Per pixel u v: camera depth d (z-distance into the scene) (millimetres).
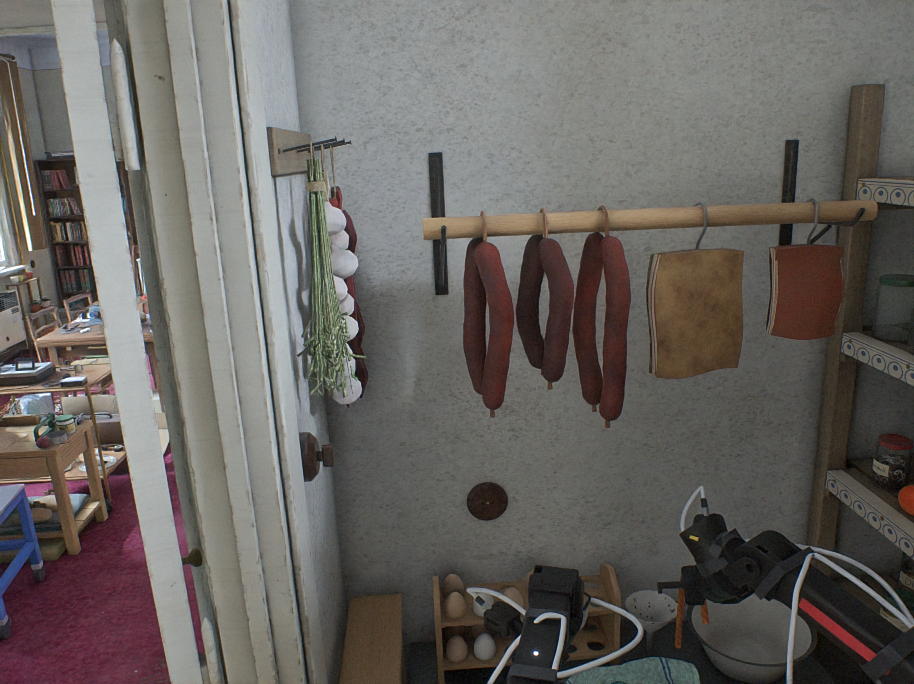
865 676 1555
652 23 1163
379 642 1249
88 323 4358
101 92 724
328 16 1130
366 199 1211
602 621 1411
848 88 1209
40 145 7479
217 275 775
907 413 1384
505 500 1368
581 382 1141
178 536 3406
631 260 1267
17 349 6459
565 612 888
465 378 1307
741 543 989
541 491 1378
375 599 1373
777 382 1348
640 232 1255
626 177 1228
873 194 1159
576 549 1418
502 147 1202
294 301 1040
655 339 1082
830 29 1181
